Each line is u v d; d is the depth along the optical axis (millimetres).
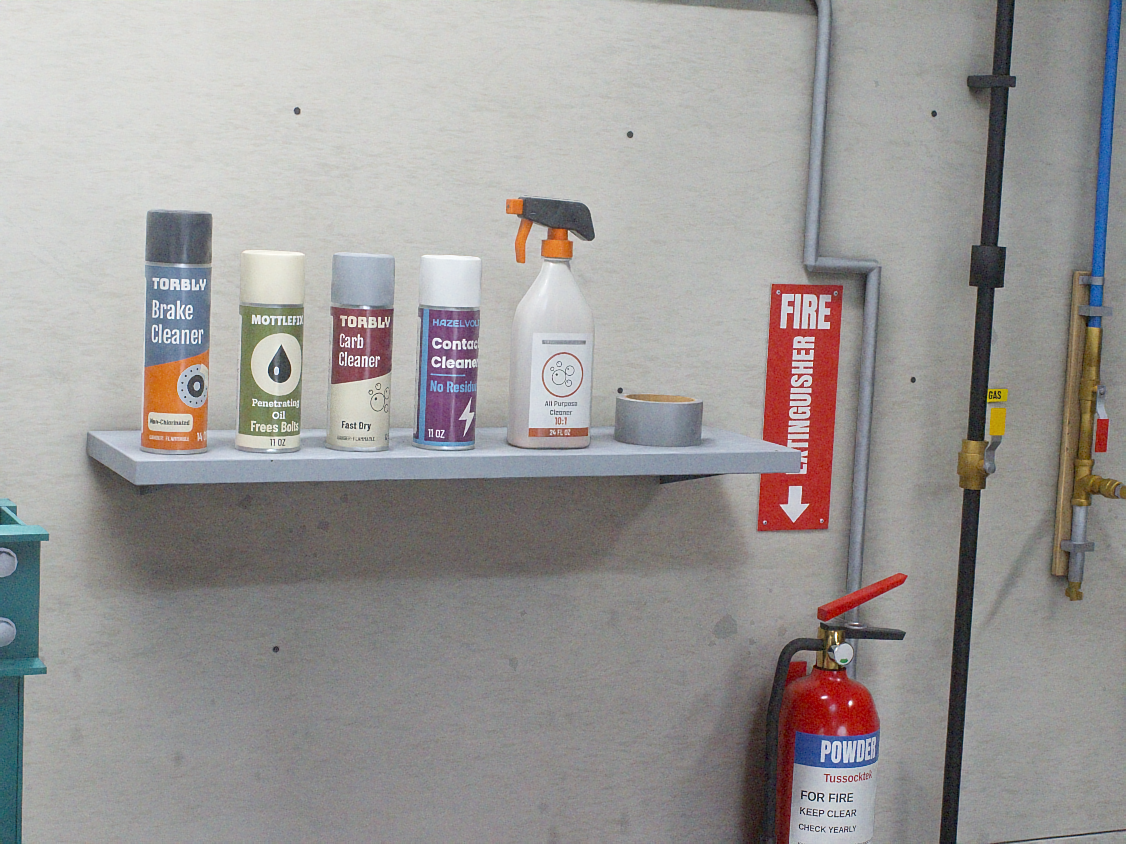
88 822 2345
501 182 2450
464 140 2425
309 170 2355
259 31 2313
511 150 2450
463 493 2479
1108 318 2826
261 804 2425
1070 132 2764
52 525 2288
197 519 2353
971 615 2723
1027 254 2760
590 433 2463
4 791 1877
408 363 2431
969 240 2721
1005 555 2805
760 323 2611
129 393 2304
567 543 2542
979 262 2660
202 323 2139
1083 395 2790
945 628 2781
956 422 2747
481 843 2545
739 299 2595
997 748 2839
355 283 2200
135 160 2276
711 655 2642
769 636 2673
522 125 2451
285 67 2330
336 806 2463
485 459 2243
